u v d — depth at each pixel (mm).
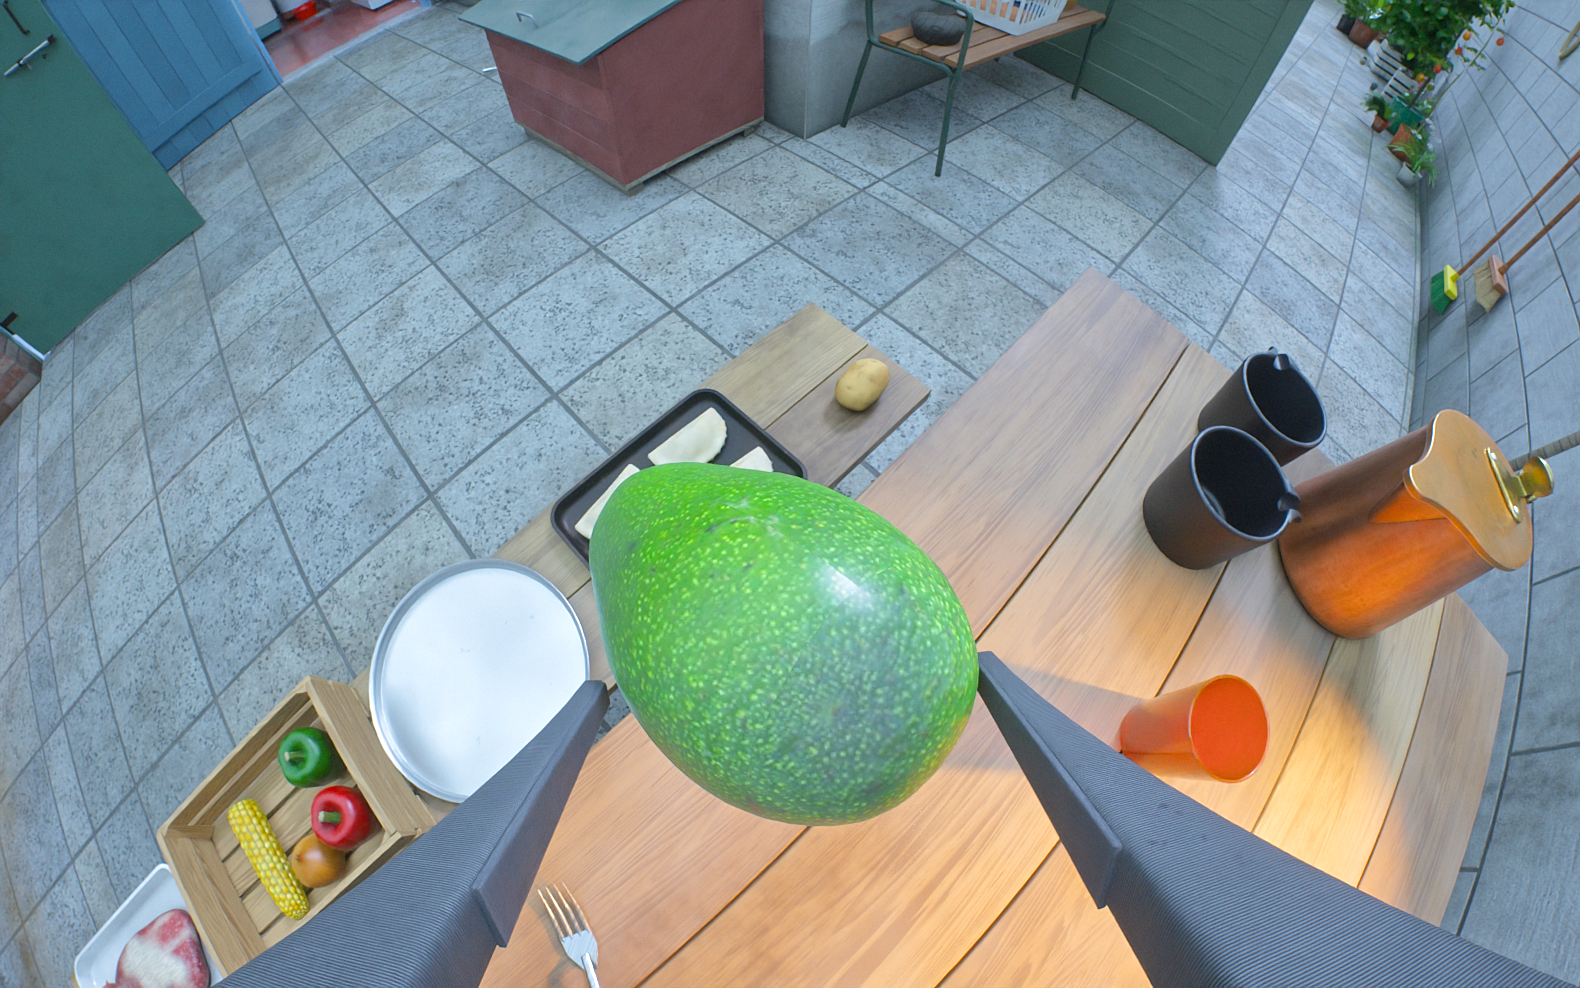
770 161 1829
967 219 1721
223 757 956
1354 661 404
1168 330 565
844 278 1577
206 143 2224
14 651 973
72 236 1352
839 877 346
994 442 493
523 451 1319
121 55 1526
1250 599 433
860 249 1633
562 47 1258
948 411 506
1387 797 347
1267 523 396
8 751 840
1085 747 72
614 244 1633
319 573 1168
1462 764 350
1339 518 381
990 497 470
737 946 324
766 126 1936
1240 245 1788
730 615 85
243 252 1707
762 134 1908
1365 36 3890
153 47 1658
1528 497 274
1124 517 465
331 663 1078
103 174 1318
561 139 1735
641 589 95
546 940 318
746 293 1544
